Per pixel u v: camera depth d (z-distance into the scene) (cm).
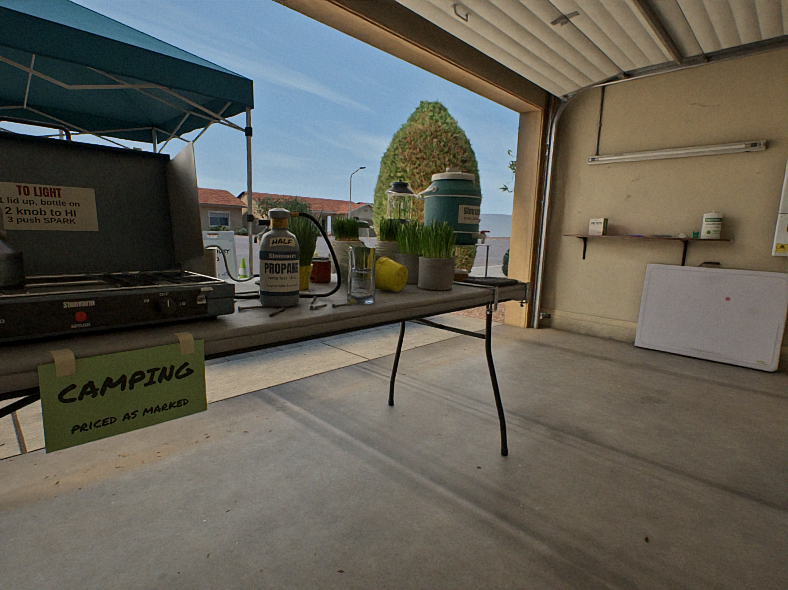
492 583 113.1
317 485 153.8
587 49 299.9
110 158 101.0
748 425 215.1
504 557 122.4
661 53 305.5
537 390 254.5
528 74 328.9
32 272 89.8
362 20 234.3
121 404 68.0
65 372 62.3
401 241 157.7
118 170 102.1
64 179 94.5
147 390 70.6
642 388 263.4
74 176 95.8
